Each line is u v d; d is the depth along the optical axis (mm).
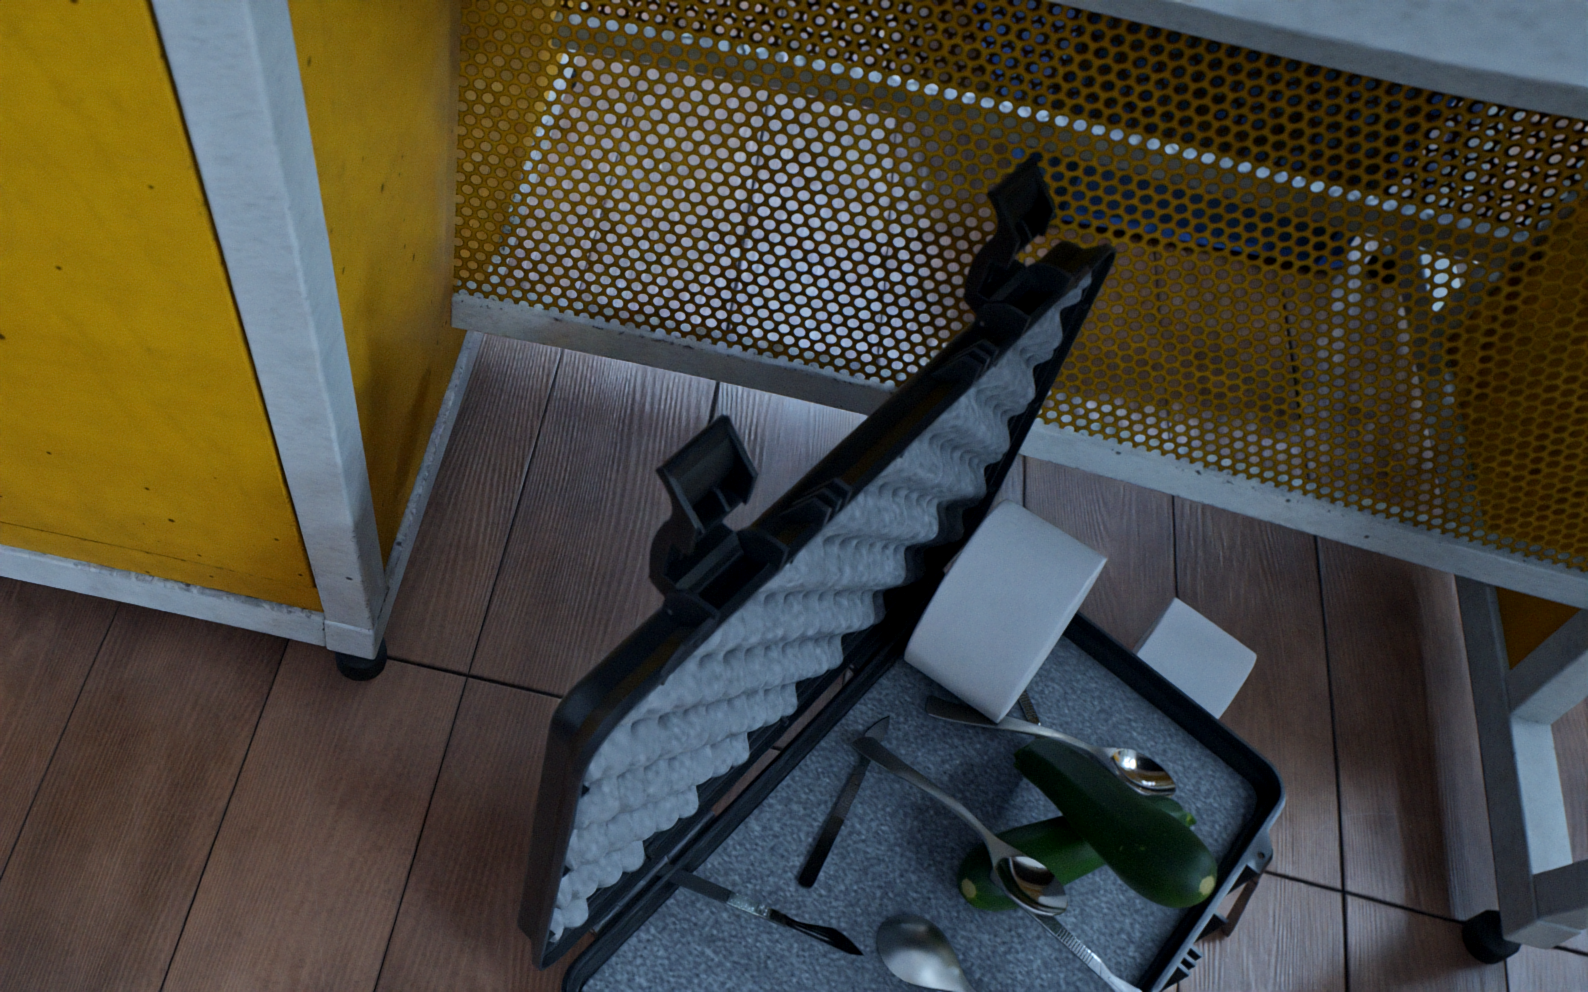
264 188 566
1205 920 849
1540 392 775
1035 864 834
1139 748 929
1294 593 1140
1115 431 948
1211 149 719
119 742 1104
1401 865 1015
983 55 721
